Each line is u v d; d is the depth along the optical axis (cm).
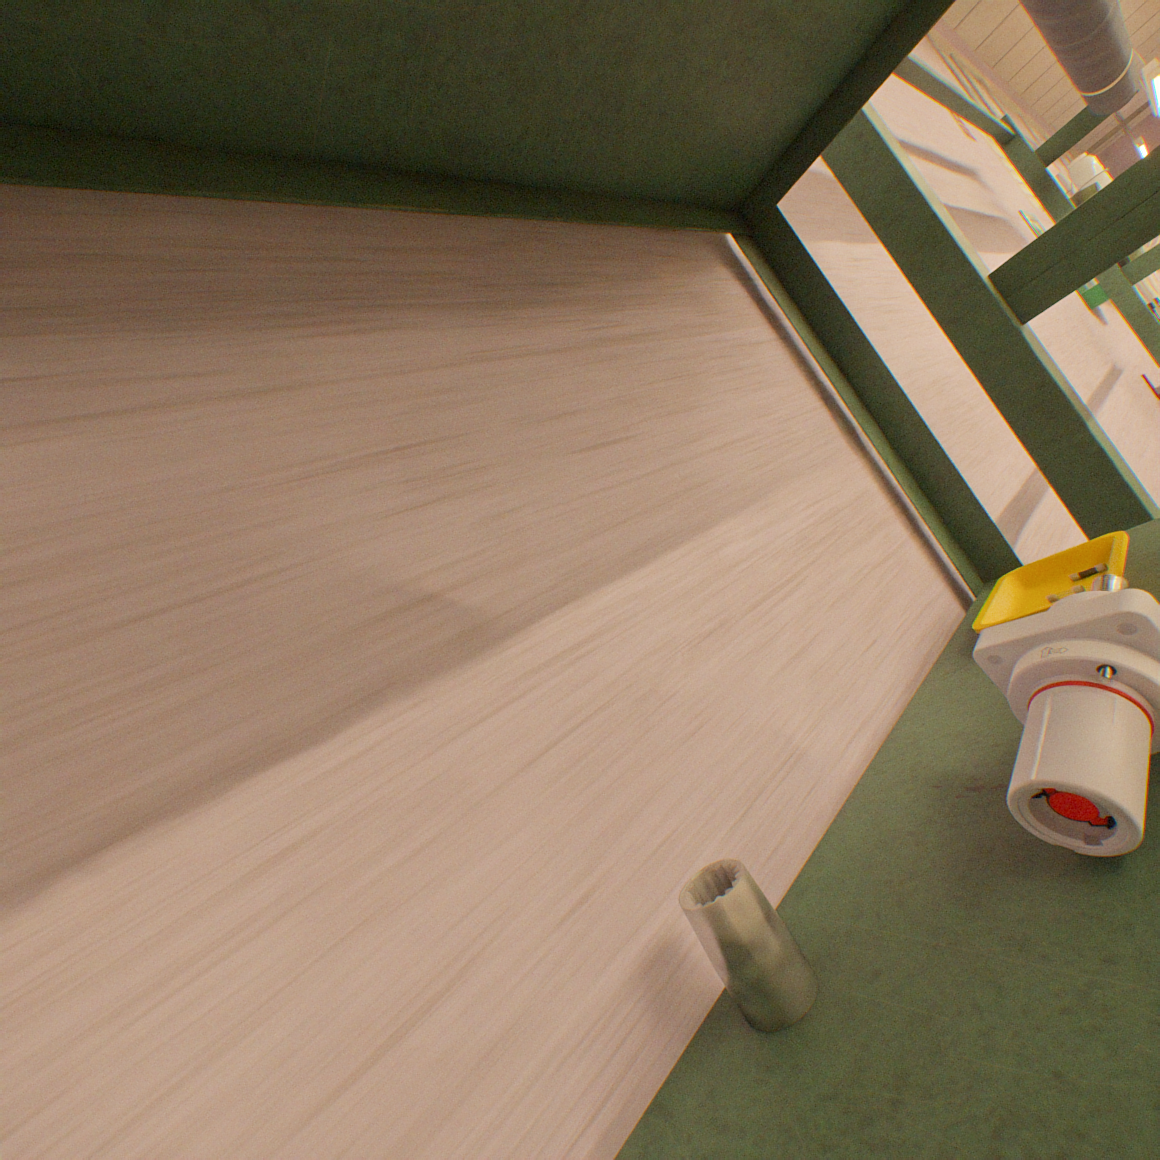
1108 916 17.0
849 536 46.7
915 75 109.2
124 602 19.3
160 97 23.4
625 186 43.9
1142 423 152.5
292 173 27.9
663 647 31.3
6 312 20.8
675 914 25.4
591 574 30.6
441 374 30.5
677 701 30.3
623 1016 22.5
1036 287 54.5
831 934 22.7
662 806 27.3
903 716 37.1
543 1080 20.2
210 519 21.7
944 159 150.7
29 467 19.3
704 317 48.3
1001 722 29.9
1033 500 76.3
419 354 30.3
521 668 26.2
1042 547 70.8
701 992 24.6
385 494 26.0
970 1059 15.5
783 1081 18.0
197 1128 15.5
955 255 56.0
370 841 20.3
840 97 47.4
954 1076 15.3
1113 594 21.3
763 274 54.3
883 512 51.6
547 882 23.0
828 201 80.4
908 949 20.0
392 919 19.8
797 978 20.2
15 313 20.9
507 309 35.4
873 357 52.9
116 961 15.9
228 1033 16.5
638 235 47.8
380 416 27.5
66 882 16.0
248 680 20.3
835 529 46.0
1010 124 164.6
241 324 25.5
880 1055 17.0
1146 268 158.5
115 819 17.1
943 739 31.6
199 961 16.8
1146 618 20.0
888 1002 18.5
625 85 35.5
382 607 23.9
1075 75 119.3
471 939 20.8
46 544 18.8
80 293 22.4
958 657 40.9
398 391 28.6
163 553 20.4
